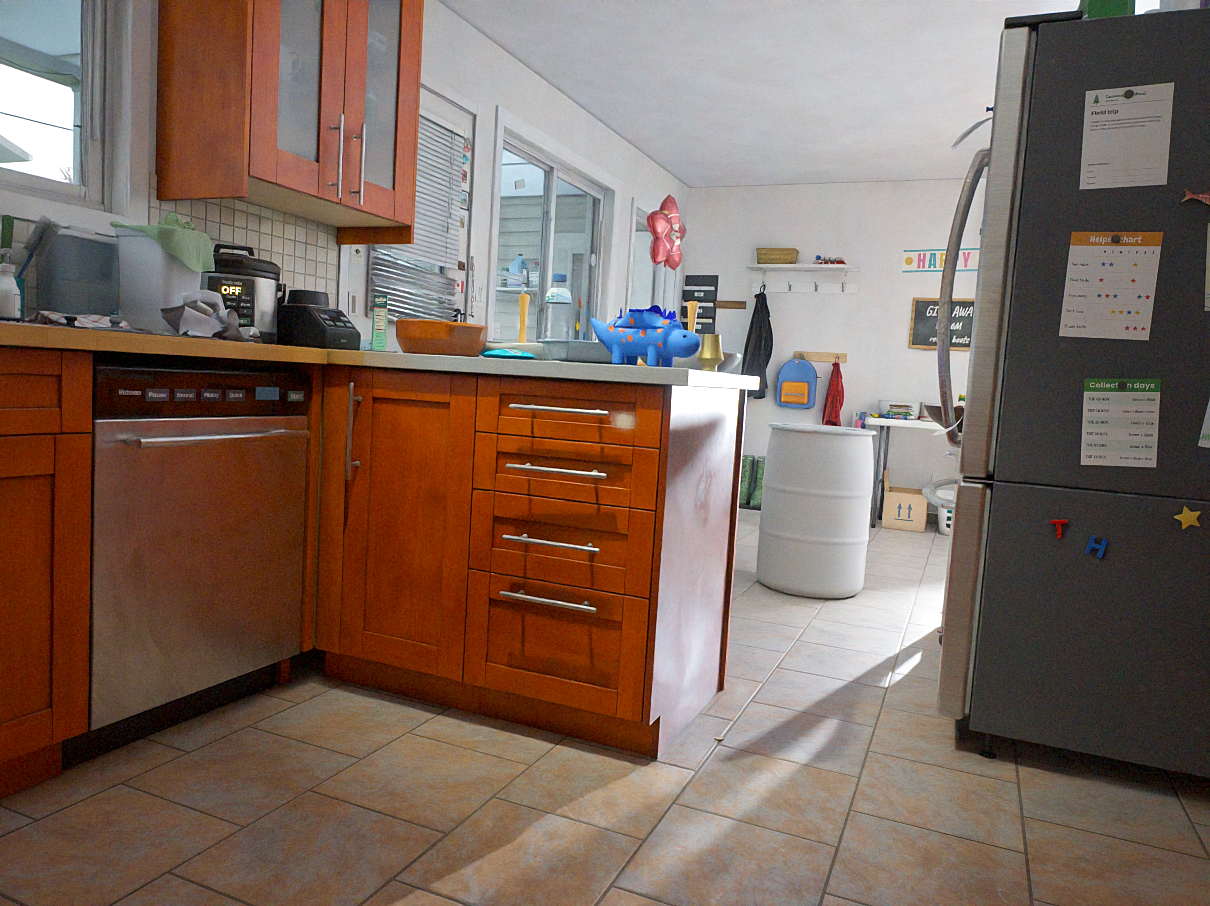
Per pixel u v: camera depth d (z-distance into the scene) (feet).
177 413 6.136
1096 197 6.422
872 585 13.189
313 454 7.419
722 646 8.179
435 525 7.075
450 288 12.512
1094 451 6.509
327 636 7.575
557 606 6.632
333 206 8.936
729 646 9.646
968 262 19.525
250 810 5.528
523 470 6.717
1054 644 6.687
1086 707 6.620
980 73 13.175
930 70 13.178
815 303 20.940
